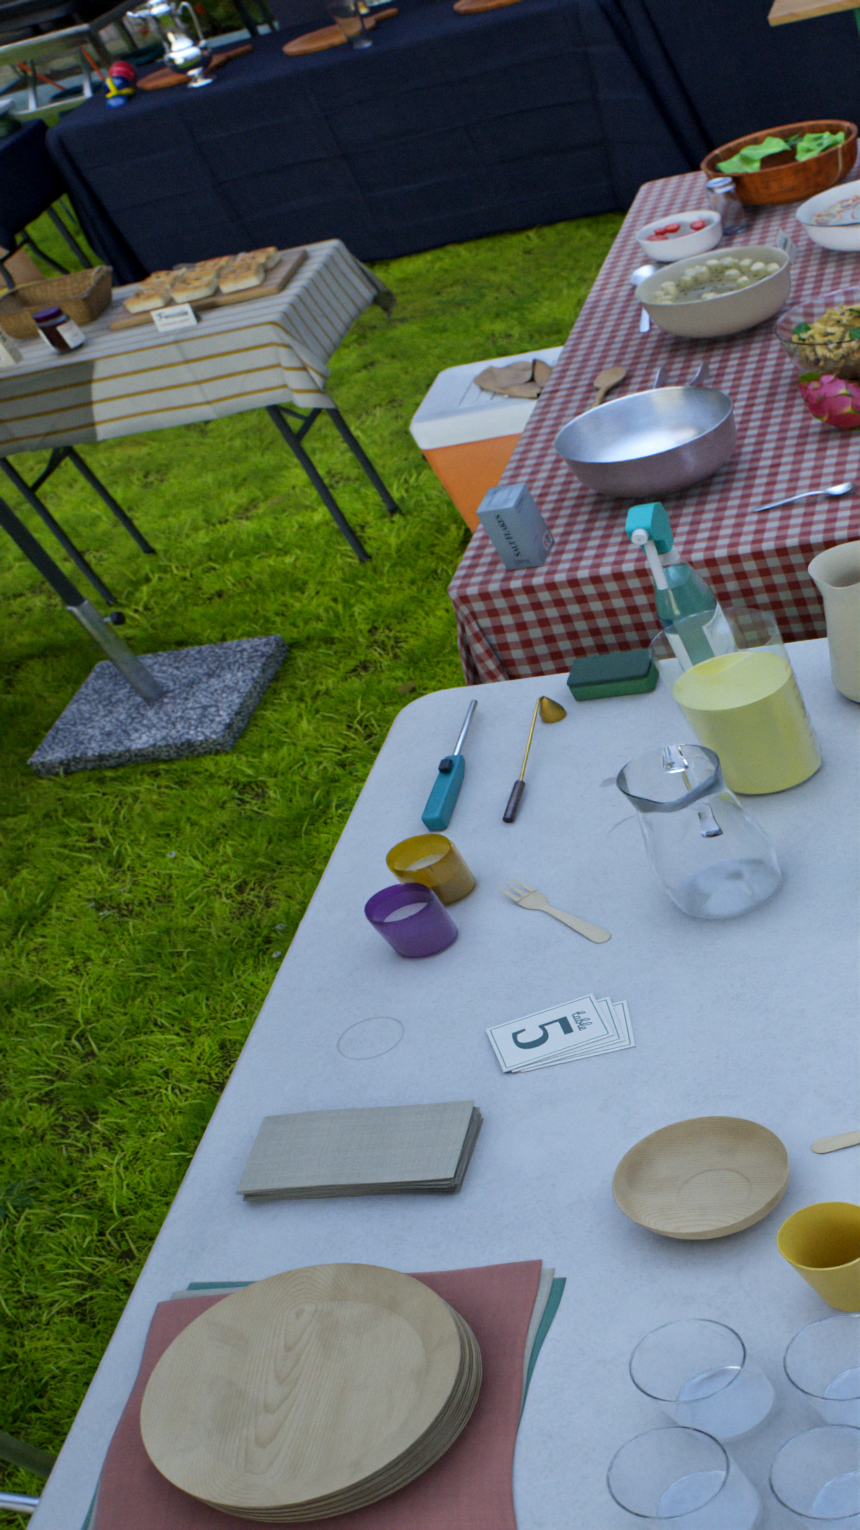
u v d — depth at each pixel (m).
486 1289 1.374
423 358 4.893
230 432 4.832
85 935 3.149
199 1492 1.232
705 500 2.289
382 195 5.421
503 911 1.737
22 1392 2.345
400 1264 1.421
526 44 4.986
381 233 5.523
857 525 2.136
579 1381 1.289
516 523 2.205
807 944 1.586
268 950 2.962
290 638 3.818
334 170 5.363
